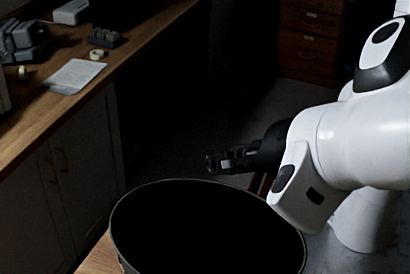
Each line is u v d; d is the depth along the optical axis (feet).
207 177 7.614
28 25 5.250
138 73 8.527
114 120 5.891
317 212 1.439
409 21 1.266
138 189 2.193
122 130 8.059
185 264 2.539
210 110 9.162
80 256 6.262
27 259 4.812
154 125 8.452
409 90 1.144
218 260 2.494
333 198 1.450
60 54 5.701
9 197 4.306
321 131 1.365
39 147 4.555
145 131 7.675
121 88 9.805
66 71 5.309
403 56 1.215
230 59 9.860
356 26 6.983
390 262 3.183
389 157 1.138
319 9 8.961
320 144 1.361
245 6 12.118
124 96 9.552
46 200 4.928
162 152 8.114
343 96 2.785
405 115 1.098
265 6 10.091
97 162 5.797
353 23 7.081
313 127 1.404
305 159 1.397
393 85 1.211
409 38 1.232
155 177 7.600
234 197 2.232
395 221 3.160
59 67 5.425
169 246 2.460
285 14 9.334
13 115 4.616
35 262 4.972
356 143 1.227
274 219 2.128
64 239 5.425
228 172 1.694
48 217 5.038
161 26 6.356
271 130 1.657
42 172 4.704
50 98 4.872
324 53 9.471
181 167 7.805
